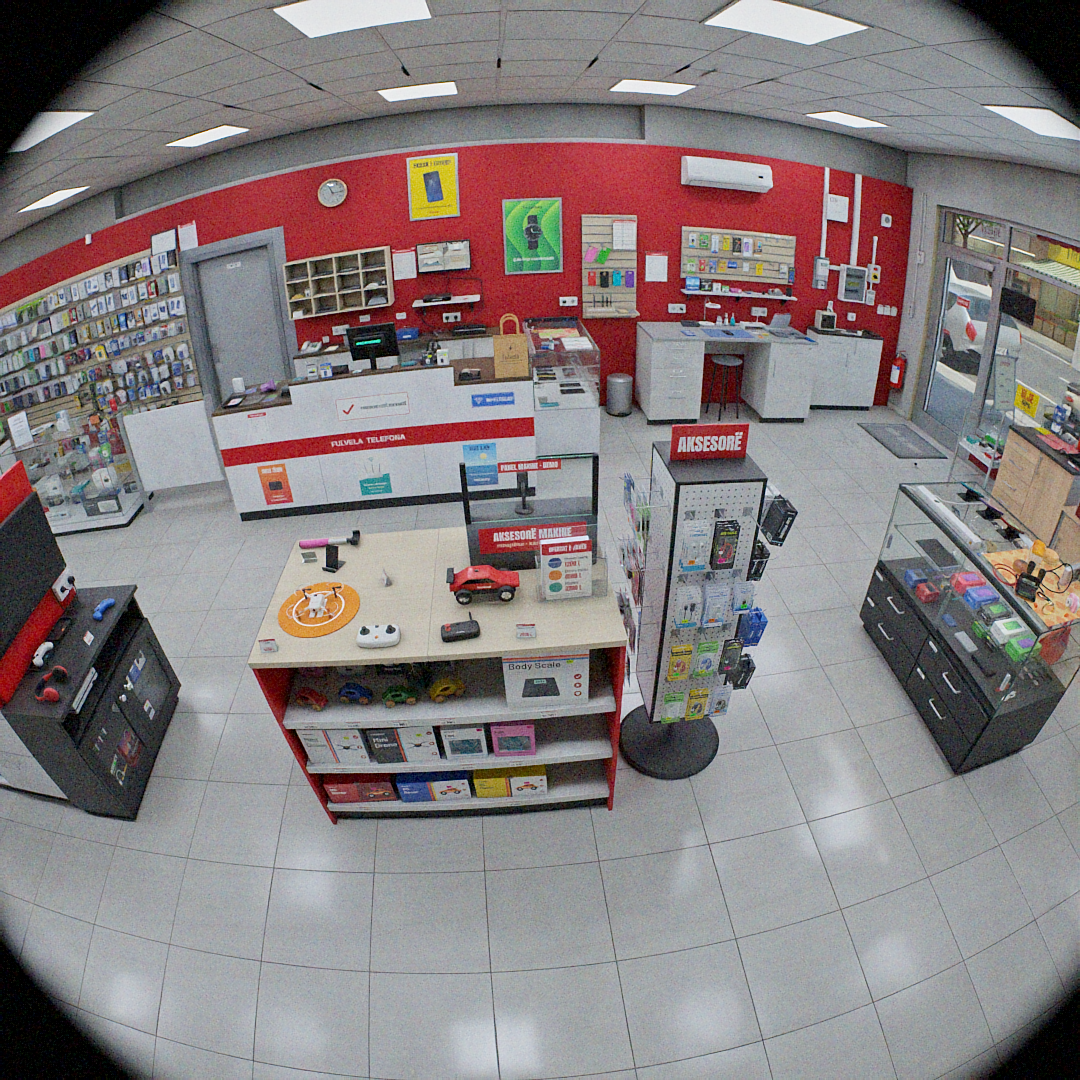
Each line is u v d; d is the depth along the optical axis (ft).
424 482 14.575
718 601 6.369
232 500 15.520
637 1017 5.315
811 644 10.486
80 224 13.892
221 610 11.509
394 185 15.406
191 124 9.285
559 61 9.562
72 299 14.819
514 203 16.203
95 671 7.088
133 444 14.123
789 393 18.480
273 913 6.246
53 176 8.328
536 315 18.359
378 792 7.327
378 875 6.932
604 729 7.408
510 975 5.827
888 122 11.518
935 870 6.383
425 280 17.285
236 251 15.663
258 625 11.139
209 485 16.456
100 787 6.430
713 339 17.205
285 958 5.718
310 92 9.623
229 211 14.851
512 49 8.424
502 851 7.335
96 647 6.750
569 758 7.085
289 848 7.141
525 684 6.398
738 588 6.294
